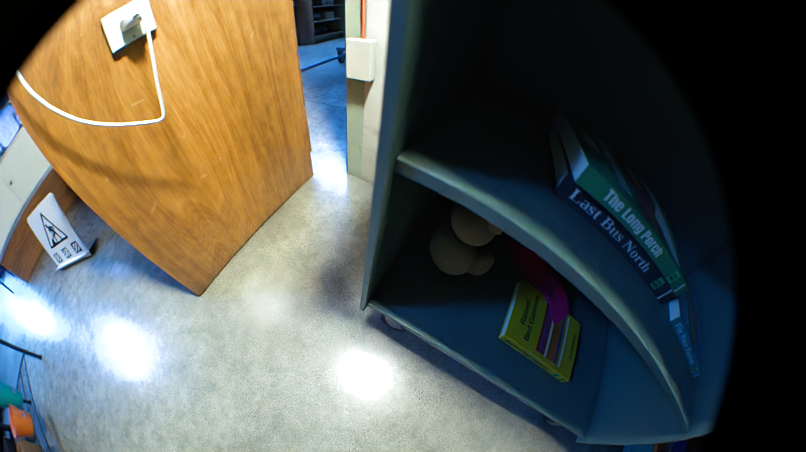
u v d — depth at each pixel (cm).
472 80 24.1
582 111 19.5
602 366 39.4
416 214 42.6
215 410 53.7
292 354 59.9
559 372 38.2
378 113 55.6
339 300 65.4
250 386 56.6
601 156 11.8
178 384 55.9
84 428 45.0
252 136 50.4
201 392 55.4
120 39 9.5
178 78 25.1
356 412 54.2
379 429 52.4
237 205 60.7
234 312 64.3
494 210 15.0
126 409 51.2
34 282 72.0
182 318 63.6
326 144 92.6
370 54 38.4
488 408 52.9
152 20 11.1
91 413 48.2
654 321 10.7
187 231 50.0
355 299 65.5
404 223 36.1
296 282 67.6
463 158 17.0
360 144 69.2
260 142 53.8
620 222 11.5
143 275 69.8
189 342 60.8
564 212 15.2
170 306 65.1
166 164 35.4
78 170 18.9
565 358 39.2
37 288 69.9
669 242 8.4
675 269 7.5
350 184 82.2
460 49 13.5
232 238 66.2
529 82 22.9
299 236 73.6
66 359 55.1
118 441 46.1
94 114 15.9
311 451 50.4
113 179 26.6
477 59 20.0
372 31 34.1
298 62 44.9
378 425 52.8
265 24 28.7
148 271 70.4
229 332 62.1
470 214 34.6
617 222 12.2
